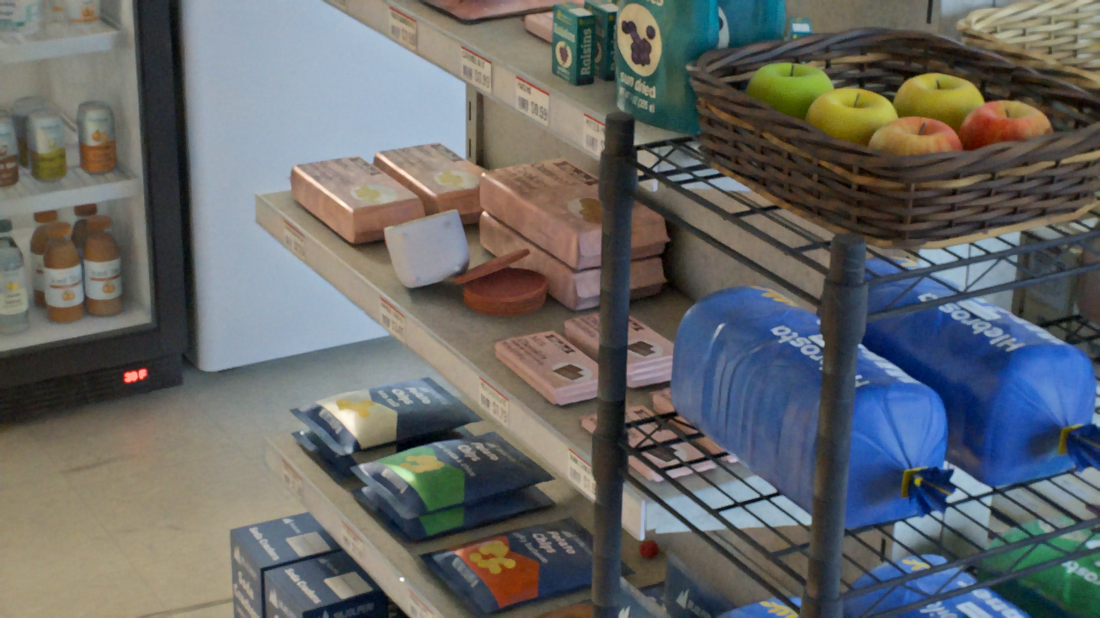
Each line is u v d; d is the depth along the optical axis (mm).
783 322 1781
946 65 1947
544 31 2113
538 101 1983
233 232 3951
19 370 3790
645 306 2376
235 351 4041
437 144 2726
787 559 2327
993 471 1744
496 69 2047
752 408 1742
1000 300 2087
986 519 2188
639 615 2110
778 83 1703
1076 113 1674
